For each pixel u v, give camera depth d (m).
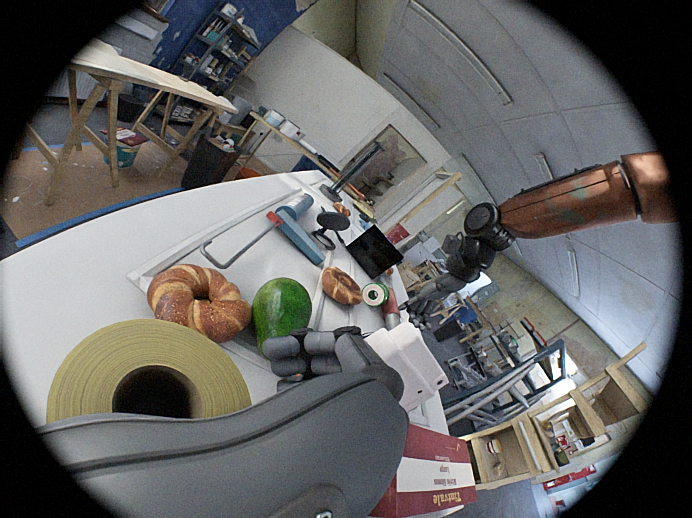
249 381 0.183
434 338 3.206
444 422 0.358
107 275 0.135
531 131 1.596
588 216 0.122
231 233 0.323
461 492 0.148
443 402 1.556
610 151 0.795
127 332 0.059
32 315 0.062
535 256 4.163
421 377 0.208
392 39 1.839
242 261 0.300
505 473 0.806
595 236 1.658
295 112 2.754
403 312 0.657
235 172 2.216
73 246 0.114
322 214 0.537
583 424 0.731
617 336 1.878
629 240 1.079
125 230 0.174
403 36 1.654
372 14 1.744
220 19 1.089
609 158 0.850
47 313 0.074
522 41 0.701
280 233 0.444
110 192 0.795
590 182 0.112
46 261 0.086
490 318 5.768
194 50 1.303
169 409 0.112
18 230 0.301
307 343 0.086
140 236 0.188
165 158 1.379
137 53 0.827
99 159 0.802
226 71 1.966
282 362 0.089
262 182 0.577
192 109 1.926
